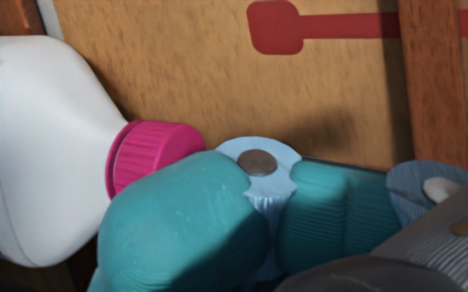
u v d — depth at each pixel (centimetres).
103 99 21.3
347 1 22.4
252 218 6.0
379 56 22.5
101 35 31.7
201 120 29.6
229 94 27.8
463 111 19.3
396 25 21.6
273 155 6.9
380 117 23.5
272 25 24.9
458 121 19.3
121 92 32.5
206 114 29.2
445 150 20.0
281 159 6.8
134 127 19.5
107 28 31.2
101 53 32.3
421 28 18.9
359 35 22.6
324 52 23.9
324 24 23.4
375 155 24.3
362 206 5.9
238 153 6.9
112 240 5.5
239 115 27.9
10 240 21.1
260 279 6.4
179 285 5.2
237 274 5.8
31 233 20.6
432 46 18.9
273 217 6.1
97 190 20.0
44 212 20.3
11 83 20.2
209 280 5.4
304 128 25.9
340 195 6.1
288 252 6.0
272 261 6.3
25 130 19.9
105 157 19.7
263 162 6.6
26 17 35.0
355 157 24.9
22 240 20.8
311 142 26.0
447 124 19.6
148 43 29.8
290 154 6.9
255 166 6.5
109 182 18.6
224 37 26.7
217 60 27.5
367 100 23.5
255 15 25.2
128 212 5.6
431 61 19.1
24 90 20.1
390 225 5.8
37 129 19.8
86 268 41.5
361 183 6.2
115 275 5.4
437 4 18.3
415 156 20.8
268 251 6.3
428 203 5.9
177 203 5.7
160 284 5.2
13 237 20.9
